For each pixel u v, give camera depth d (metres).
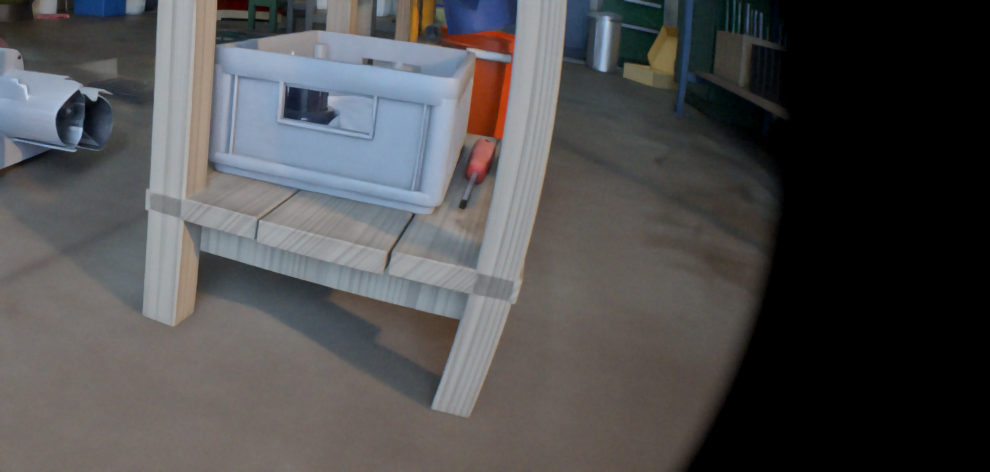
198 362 0.543
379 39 0.827
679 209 0.821
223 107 0.626
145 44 2.930
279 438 0.431
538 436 0.372
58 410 0.470
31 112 0.956
